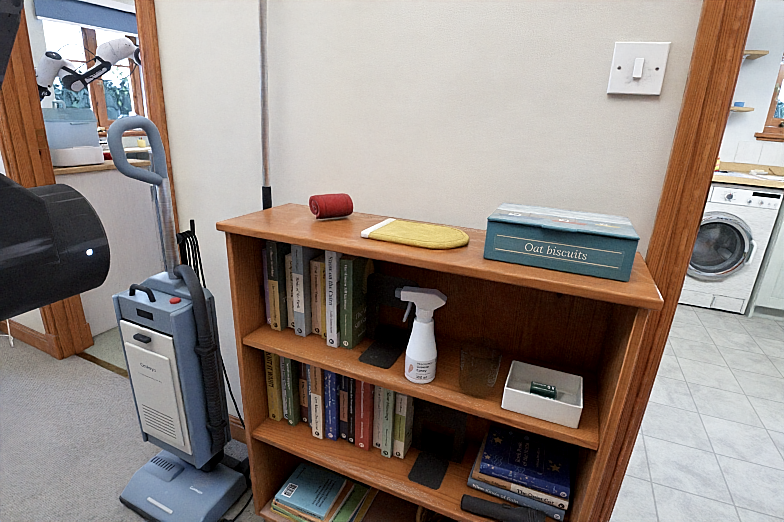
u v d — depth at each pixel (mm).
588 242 602
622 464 898
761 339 2325
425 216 935
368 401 923
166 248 1019
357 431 964
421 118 875
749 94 2721
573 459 923
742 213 2475
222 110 1081
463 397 754
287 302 958
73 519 1116
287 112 1003
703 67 643
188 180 1204
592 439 660
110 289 2110
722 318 2585
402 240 728
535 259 641
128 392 1664
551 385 780
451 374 823
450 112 847
